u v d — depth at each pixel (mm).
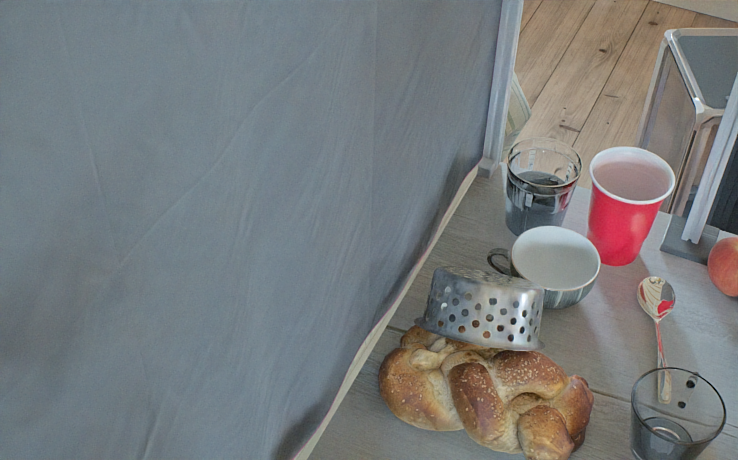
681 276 1155
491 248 1180
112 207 513
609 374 1051
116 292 544
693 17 3016
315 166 757
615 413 1015
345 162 828
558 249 1143
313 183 765
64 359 508
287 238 760
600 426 1004
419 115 969
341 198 845
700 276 1155
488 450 980
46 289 474
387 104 878
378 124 878
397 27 833
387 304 1094
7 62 401
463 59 1067
